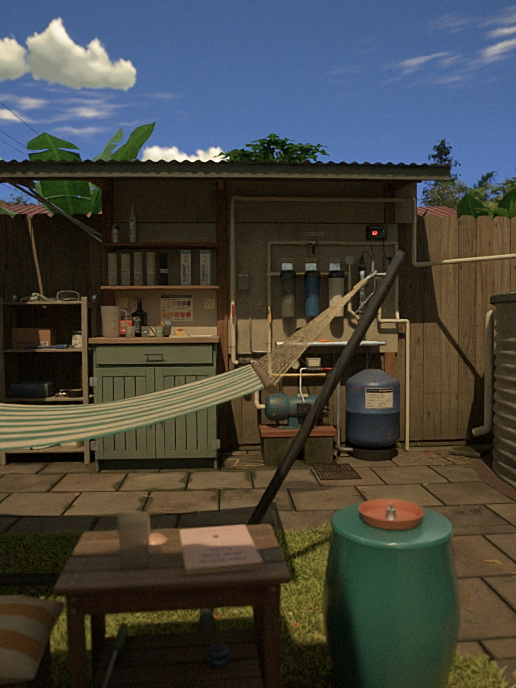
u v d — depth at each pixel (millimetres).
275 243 4009
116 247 3927
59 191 5869
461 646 1575
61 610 1331
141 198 3999
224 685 1209
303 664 1507
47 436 1552
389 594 1221
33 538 2381
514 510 2733
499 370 3362
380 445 3741
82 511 2778
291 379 4120
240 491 3111
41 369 4010
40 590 1937
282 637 1630
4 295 3976
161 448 3539
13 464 3714
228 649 1294
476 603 1822
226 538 1326
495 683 1404
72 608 1122
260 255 4052
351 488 3152
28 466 3671
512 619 1714
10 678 1073
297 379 4124
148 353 3514
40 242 3979
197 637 1403
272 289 4066
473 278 4178
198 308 4049
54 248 3986
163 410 1695
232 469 3588
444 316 4174
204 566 1170
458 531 2469
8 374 3996
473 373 4203
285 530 2489
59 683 1387
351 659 1265
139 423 1521
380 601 1223
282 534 2469
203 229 4031
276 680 1177
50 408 2171
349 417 3831
